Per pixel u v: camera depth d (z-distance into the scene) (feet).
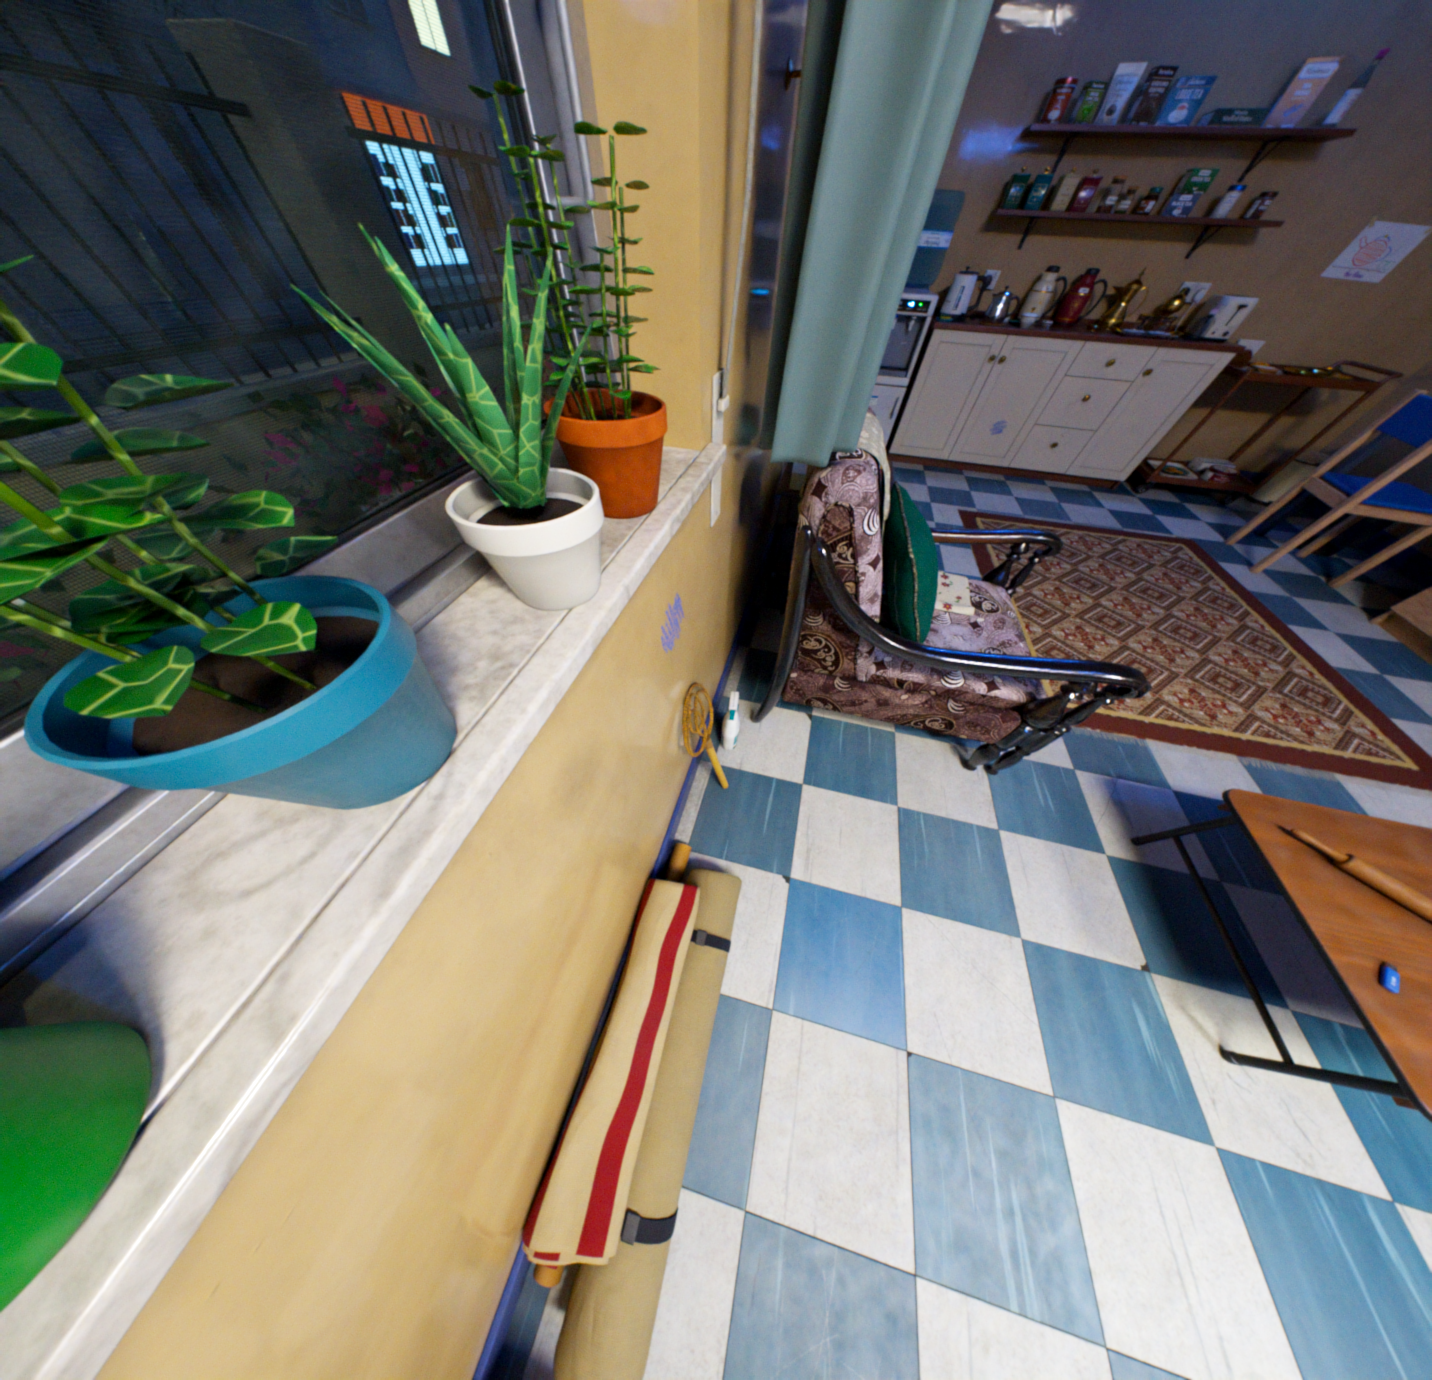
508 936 1.135
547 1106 1.888
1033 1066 2.721
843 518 2.503
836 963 3.068
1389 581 7.092
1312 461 8.314
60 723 0.436
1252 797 2.992
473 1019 1.055
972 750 4.405
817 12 1.221
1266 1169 2.450
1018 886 3.484
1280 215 6.768
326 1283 0.760
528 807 1.076
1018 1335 2.046
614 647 1.388
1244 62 5.856
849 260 1.521
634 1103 2.199
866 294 1.579
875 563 2.768
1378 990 2.222
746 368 2.302
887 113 1.258
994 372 8.185
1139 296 7.821
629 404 1.194
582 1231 1.883
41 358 0.243
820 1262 2.171
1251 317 7.700
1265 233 6.938
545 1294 2.076
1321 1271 2.209
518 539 0.793
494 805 0.925
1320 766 4.412
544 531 0.798
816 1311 2.071
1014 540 4.143
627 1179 2.030
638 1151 2.137
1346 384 7.125
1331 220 6.693
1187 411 8.962
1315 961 3.189
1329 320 7.510
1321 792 4.211
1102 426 8.458
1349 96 5.640
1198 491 9.508
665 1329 2.022
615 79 1.082
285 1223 0.641
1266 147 6.326
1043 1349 2.023
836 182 1.382
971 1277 2.156
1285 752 4.521
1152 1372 1.992
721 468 2.280
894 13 1.136
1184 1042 2.832
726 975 2.994
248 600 0.591
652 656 1.840
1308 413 8.539
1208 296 7.623
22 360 0.242
